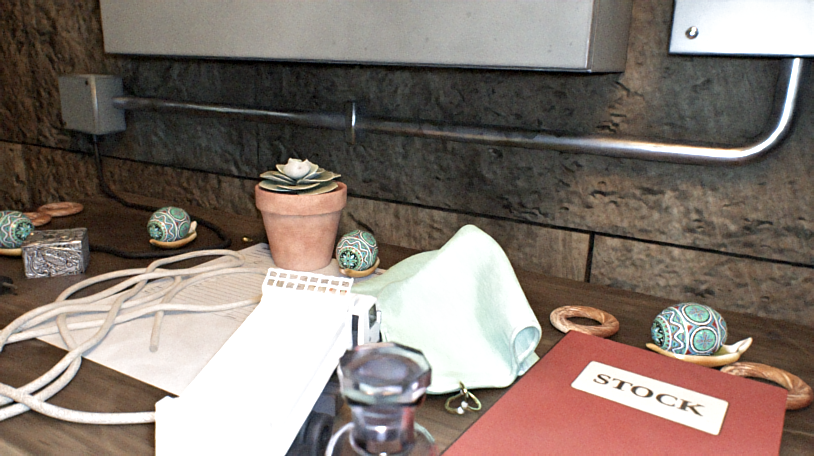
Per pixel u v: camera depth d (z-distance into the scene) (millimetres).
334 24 544
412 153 726
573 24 445
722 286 594
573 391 393
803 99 510
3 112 1134
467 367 451
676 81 572
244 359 358
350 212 791
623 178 614
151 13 653
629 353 448
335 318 370
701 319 451
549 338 514
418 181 731
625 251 633
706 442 344
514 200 677
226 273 637
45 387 415
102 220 829
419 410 402
